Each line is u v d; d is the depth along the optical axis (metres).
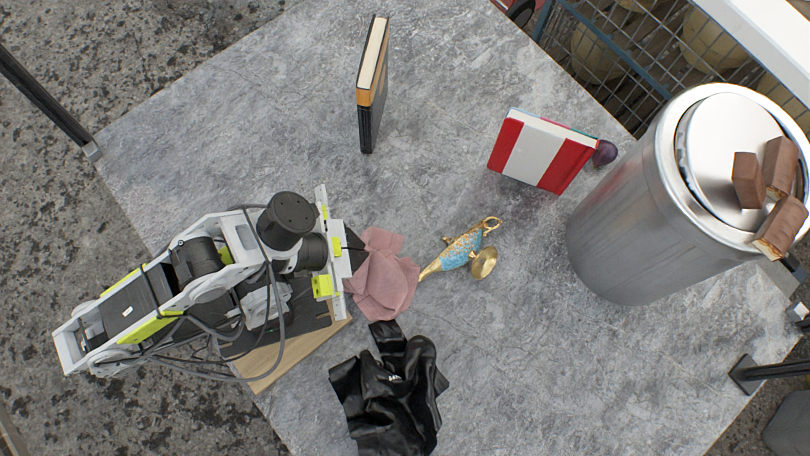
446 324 0.990
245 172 1.080
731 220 0.649
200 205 1.055
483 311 1.000
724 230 0.643
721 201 0.651
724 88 0.713
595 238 0.906
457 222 1.056
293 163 1.089
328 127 1.118
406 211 1.061
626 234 0.805
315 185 1.075
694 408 0.947
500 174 1.092
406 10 1.223
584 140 0.894
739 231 0.643
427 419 0.896
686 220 0.656
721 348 0.984
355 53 1.180
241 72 1.158
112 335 0.646
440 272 1.022
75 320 0.665
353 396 0.936
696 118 0.668
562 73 1.177
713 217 0.648
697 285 1.025
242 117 1.122
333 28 1.202
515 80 1.167
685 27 1.536
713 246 0.657
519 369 0.966
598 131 1.131
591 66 1.936
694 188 0.653
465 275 1.021
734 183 0.610
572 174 0.988
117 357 0.666
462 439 0.925
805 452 1.532
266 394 0.942
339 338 0.978
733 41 1.425
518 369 0.966
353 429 0.852
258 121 1.119
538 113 1.141
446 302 1.004
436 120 1.129
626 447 0.923
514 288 1.015
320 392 0.946
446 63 1.177
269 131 1.112
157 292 0.635
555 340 0.985
